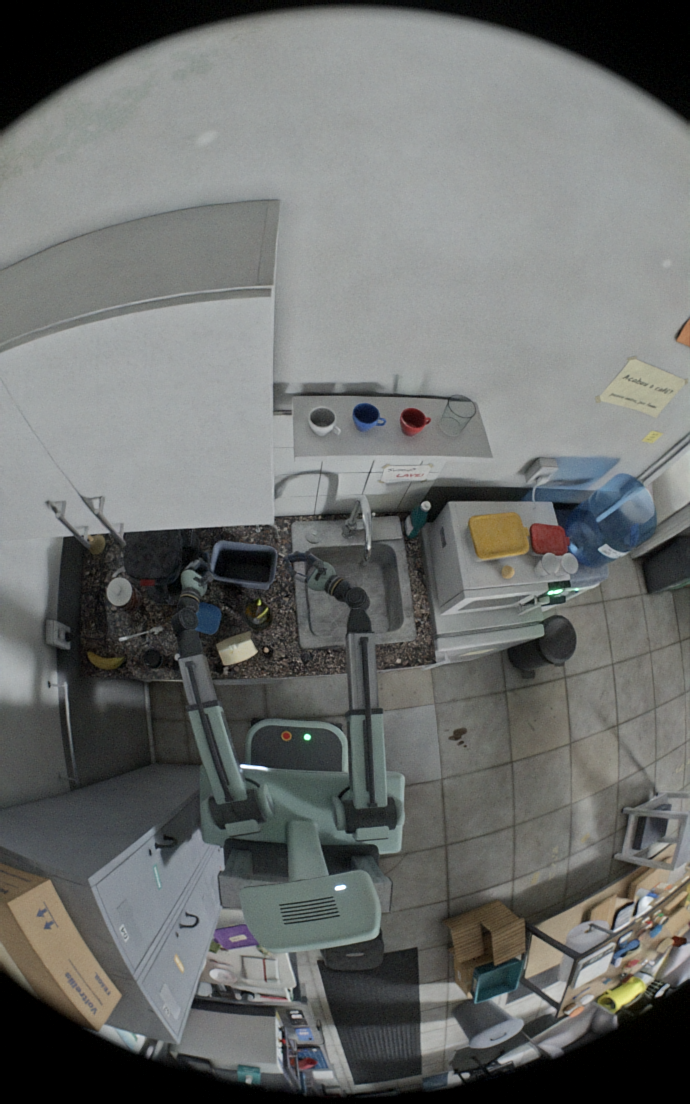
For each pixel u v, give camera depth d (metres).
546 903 1.872
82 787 1.083
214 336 0.432
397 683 2.339
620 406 1.076
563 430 1.214
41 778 0.839
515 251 0.603
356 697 1.103
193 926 0.689
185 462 0.674
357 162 0.427
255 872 0.984
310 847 0.831
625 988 1.120
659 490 2.427
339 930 0.427
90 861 0.478
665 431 1.192
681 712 2.475
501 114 0.294
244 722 2.157
